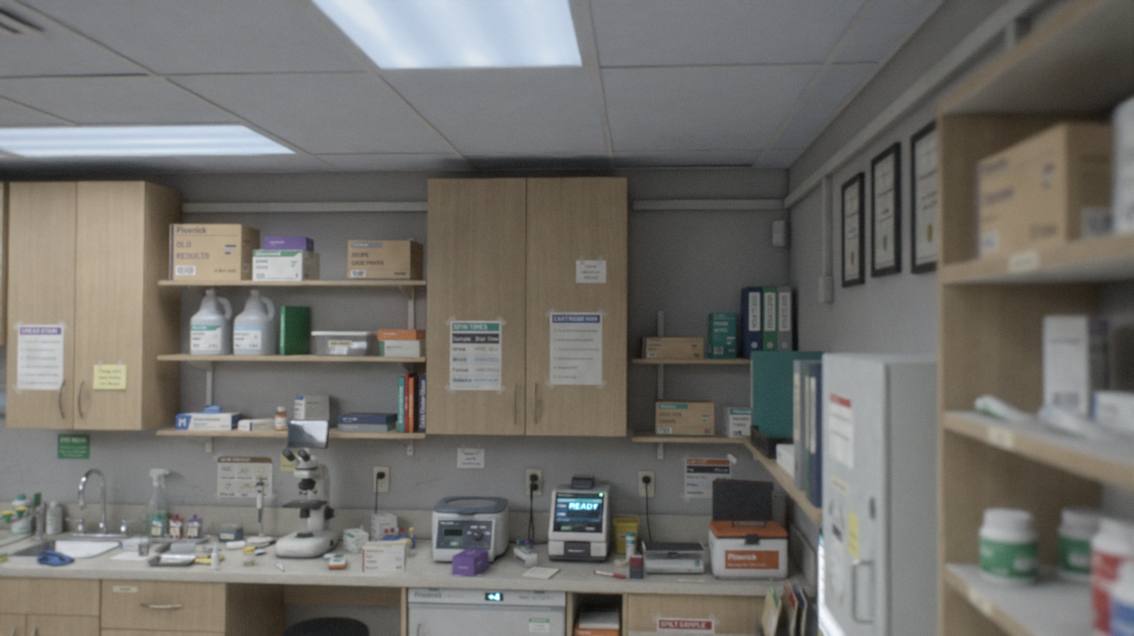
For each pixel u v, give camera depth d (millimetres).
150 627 3652
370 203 4227
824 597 1867
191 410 4297
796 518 3889
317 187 4273
